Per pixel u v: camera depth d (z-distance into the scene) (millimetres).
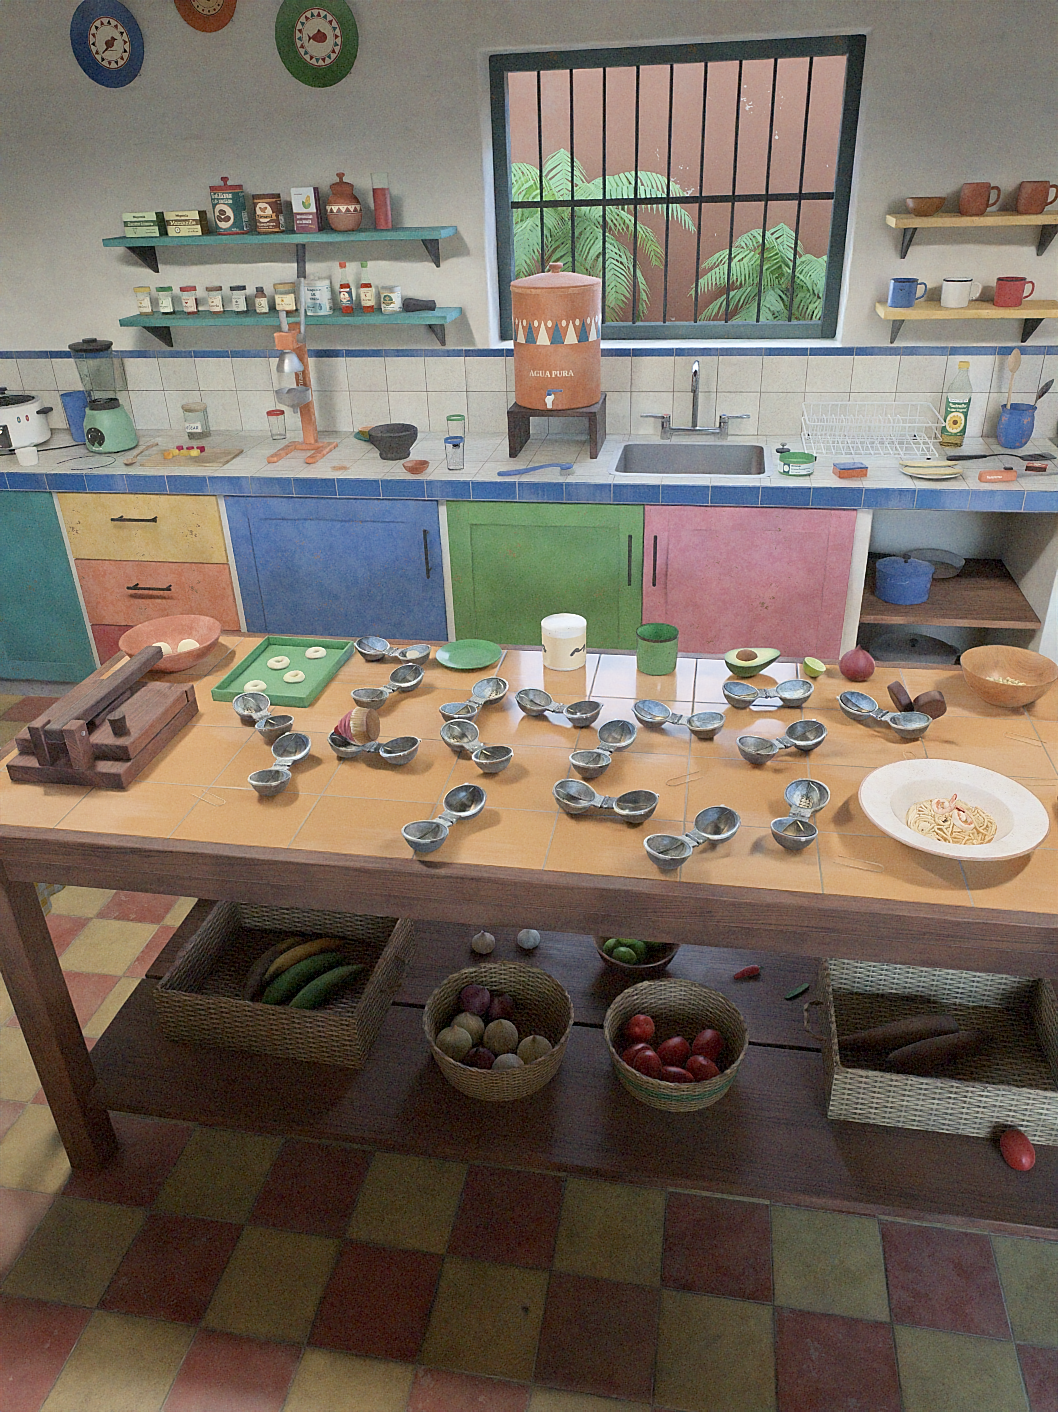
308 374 3572
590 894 1485
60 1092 2000
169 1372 1754
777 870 1496
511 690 2025
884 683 1997
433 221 3510
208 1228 1988
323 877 1562
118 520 3518
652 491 3170
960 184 3186
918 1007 2152
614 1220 1974
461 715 1863
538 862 1532
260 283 3713
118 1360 1774
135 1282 1897
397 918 2330
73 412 3842
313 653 2167
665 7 3108
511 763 1783
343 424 3899
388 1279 1886
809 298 4333
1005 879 1460
